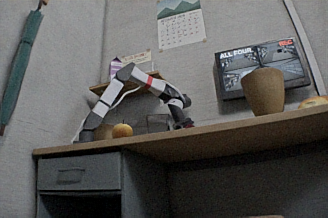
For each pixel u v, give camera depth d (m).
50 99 1.175
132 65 1.183
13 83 0.912
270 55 1.156
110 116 1.522
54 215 0.990
